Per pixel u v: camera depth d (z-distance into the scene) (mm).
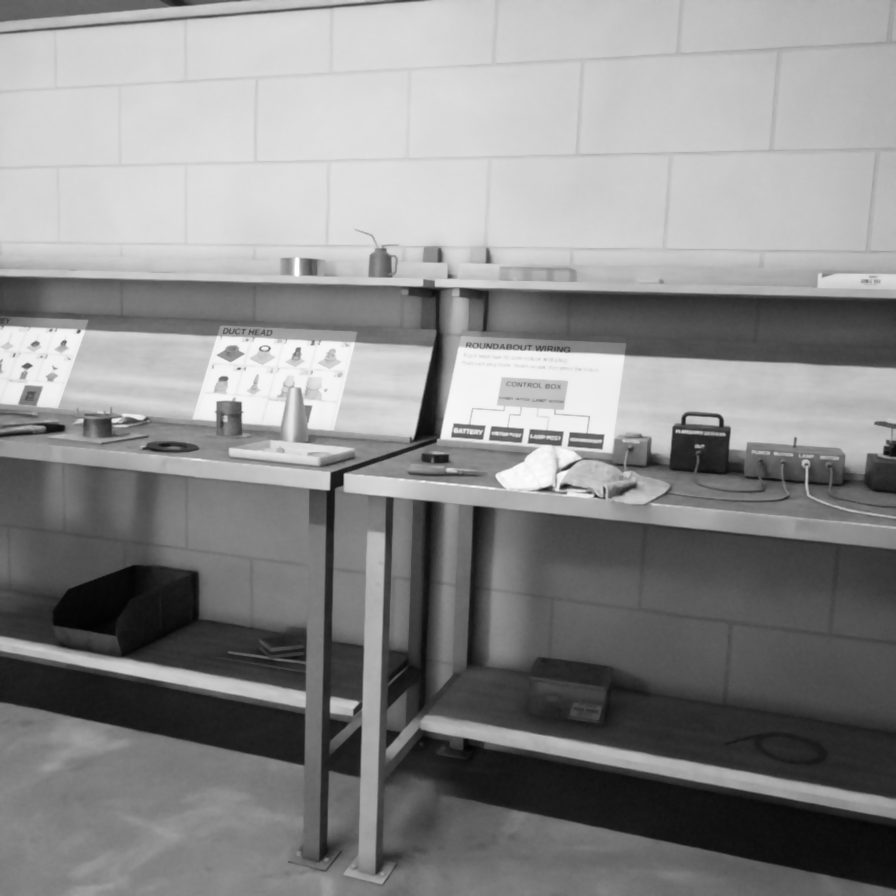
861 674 2169
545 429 2175
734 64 2101
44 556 2924
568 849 2038
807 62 2052
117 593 2708
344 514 2561
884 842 2115
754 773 1921
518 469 1740
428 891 1868
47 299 2801
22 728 2521
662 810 2219
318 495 1844
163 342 2588
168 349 2574
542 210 2282
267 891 1848
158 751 2419
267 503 2636
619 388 2162
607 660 2365
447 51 2312
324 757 1930
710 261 2168
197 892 1836
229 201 2561
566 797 2263
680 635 2297
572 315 2289
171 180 2612
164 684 2831
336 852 1985
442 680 2524
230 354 2508
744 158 2118
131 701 2722
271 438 2233
